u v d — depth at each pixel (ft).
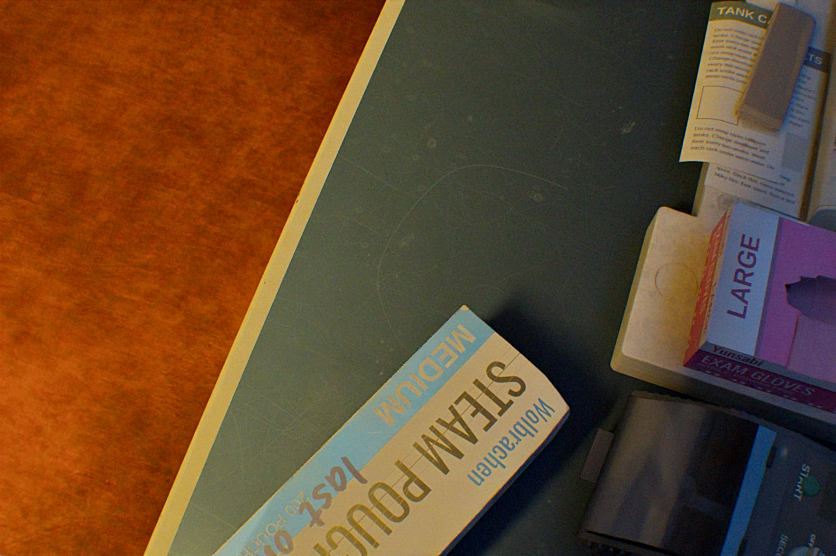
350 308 2.708
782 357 2.343
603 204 2.863
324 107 6.254
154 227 5.886
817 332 2.367
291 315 2.694
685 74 3.056
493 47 3.064
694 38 3.114
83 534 5.167
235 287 5.756
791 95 2.820
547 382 2.306
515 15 3.116
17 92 6.228
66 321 5.634
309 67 6.369
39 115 6.165
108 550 5.141
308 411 2.592
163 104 6.224
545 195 2.866
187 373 5.543
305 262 2.756
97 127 6.143
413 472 2.213
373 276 2.747
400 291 2.733
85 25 6.450
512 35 3.085
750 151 2.778
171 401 5.476
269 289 2.721
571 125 2.963
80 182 5.987
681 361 2.539
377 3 6.592
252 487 2.508
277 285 2.726
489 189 2.867
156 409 5.455
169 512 2.474
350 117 2.944
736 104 2.839
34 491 5.244
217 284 5.759
